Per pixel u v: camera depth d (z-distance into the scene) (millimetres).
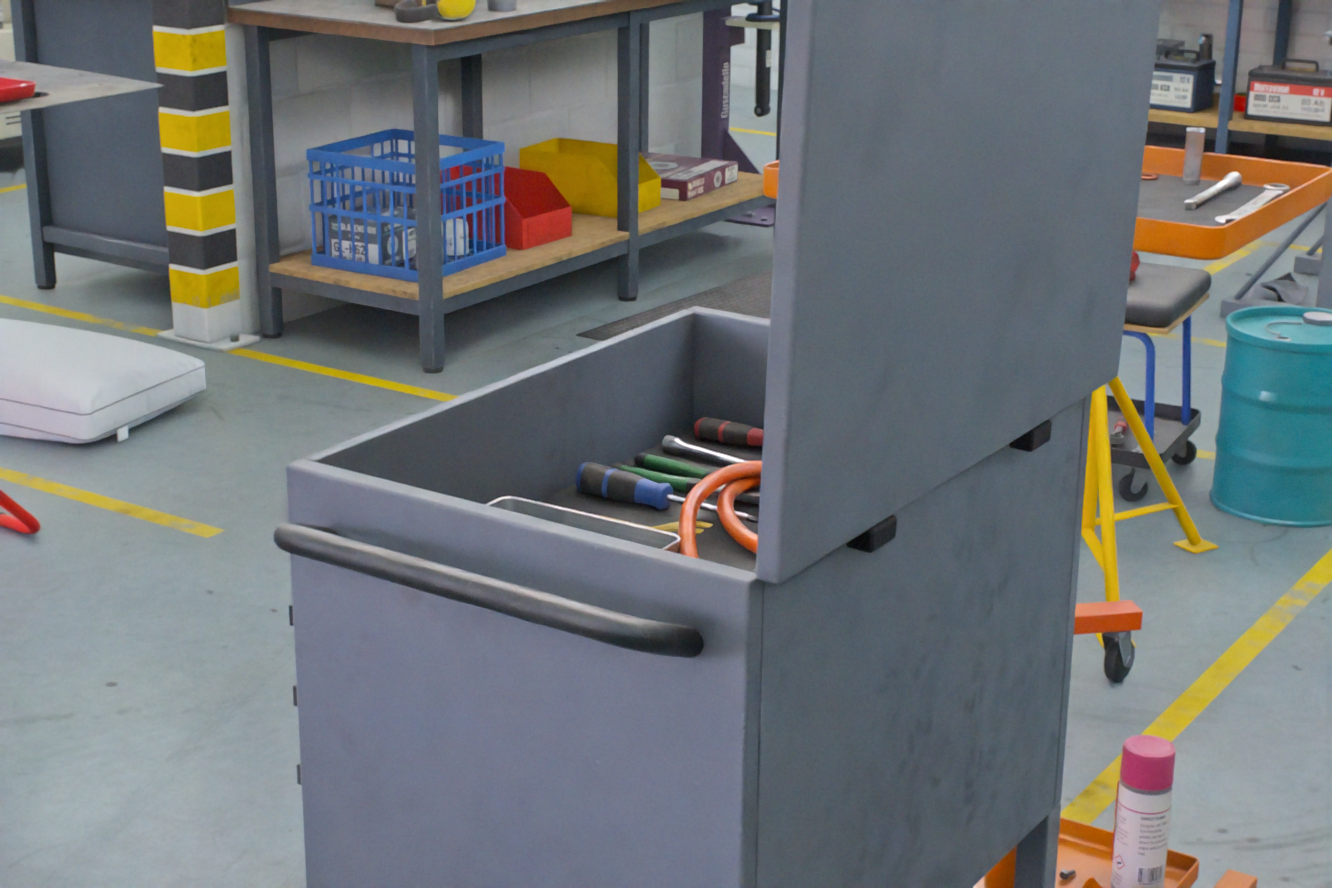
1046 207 1809
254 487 4472
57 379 4702
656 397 2248
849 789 1770
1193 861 2740
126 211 5788
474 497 2011
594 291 6042
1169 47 7896
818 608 1661
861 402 1594
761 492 1533
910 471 1694
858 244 1533
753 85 9464
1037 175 1778
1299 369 4208
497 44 5242
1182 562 4119
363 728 1830
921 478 1715
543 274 5580
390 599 1771
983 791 2022
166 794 3193
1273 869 3015
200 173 5316
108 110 5724
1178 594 3967
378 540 1761
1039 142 1767
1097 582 4018
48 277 5991
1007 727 2044
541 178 5830
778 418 1507
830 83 1447
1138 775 2635
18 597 3902
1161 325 4284
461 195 5620
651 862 1685
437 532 1721
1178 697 3545
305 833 1908
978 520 1893
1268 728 3439
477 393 1994
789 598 1617
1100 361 1999
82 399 4649
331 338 5556
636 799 1676
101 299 5905
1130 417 3990
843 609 1699
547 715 1706
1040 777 2144
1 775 3247
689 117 7169
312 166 5396
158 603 3881
